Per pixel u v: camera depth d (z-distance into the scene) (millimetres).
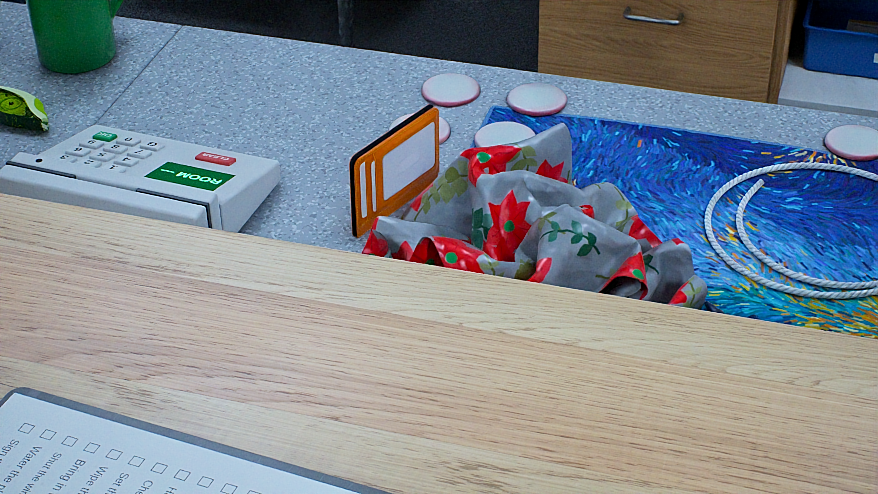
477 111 1516
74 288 1090
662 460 944
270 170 1393
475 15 3574
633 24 3016
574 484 930
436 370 1014
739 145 1458
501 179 1268
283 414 983
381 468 943
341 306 1069
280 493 922
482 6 3608
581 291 1077
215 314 1064
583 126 1490
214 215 1305
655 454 949
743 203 1374
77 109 1533
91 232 1143
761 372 1007
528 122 1497
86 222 1153
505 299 1072
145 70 1591
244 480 931
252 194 1367
